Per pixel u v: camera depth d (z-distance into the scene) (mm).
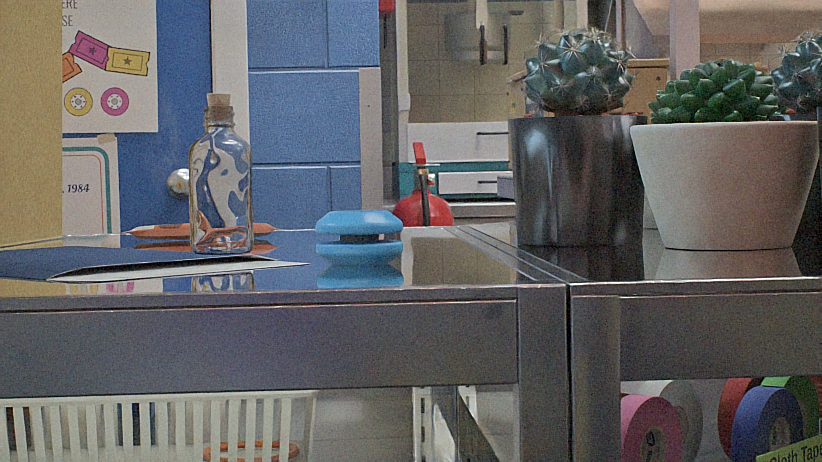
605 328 746
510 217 4039
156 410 1095
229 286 1330
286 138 3190
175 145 3178
